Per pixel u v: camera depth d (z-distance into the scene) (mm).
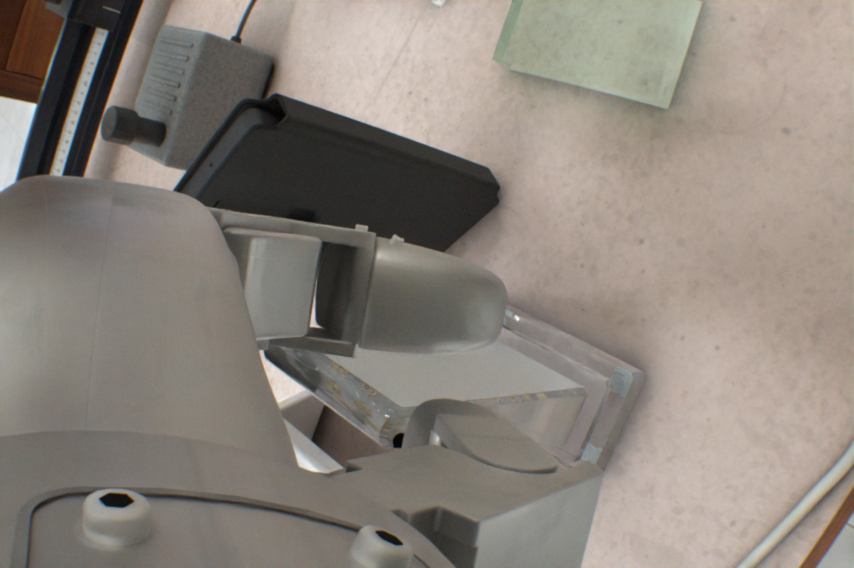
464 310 149
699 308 312
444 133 411
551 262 363
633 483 326
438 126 414
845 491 263
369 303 144
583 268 351
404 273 145
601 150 348
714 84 312
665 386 320
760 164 297
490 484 90
